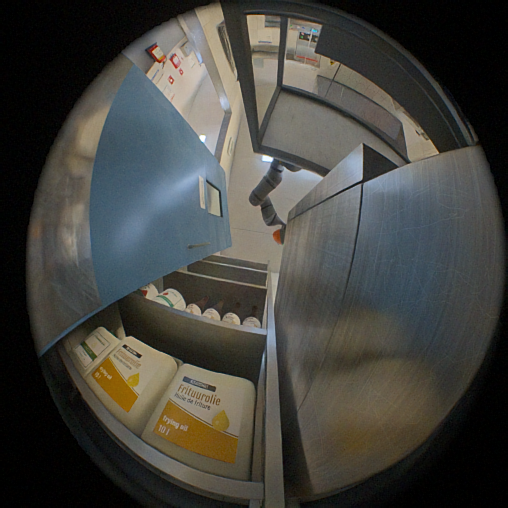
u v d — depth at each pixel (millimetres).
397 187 68
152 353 308
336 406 100
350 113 456
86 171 127
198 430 176
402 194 64
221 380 312
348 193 144
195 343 461
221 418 217
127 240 359
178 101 1400
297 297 333
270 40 619
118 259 317
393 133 1531
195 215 921
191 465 104
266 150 529
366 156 112
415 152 1556
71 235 122
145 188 430
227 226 1748
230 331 445
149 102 277
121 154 254
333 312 156
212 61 545
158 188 517
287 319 404
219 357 471
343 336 125
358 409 72
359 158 119
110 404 110
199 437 163
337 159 551
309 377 180
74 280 137
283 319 464
